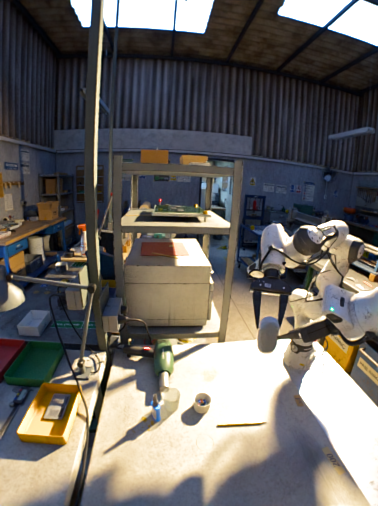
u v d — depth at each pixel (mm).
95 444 548
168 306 1085
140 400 718
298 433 602
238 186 919
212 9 3086
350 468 600
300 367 1079
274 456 538
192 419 659
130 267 1012
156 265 1026
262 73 4888
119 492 439
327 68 4401
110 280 1367
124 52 4438
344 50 3654
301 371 1067
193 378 835
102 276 1409
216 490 457
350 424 758
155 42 4054
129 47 4264
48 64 3971
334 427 753
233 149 5325
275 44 3846
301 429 614
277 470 500
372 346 1536
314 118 5349
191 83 4836
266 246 789
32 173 3953
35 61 3512
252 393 765
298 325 1069
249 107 5141
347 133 4269
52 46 3823
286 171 5611
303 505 416
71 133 4775
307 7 2782
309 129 5397
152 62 4573
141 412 672
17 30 2889
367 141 5264
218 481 478
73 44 3970
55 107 4648
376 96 4779
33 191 4052
